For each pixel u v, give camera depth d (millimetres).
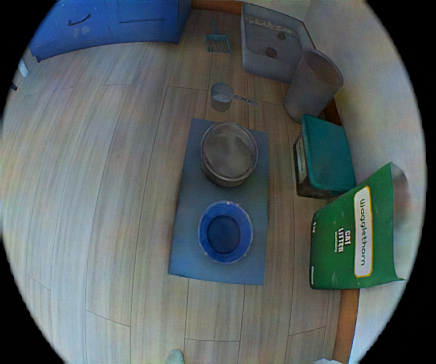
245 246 480
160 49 760
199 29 841
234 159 600
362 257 299
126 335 400
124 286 450
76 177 532
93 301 417
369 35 385
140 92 664
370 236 290
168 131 619
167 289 464
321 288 436
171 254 493
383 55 342
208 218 503
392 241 222
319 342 429
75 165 544
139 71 702
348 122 580
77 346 348
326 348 419
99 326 394
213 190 565
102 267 457
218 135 623
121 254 479
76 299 407
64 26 569
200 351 411
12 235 411
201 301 463
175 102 661
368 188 324
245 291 482
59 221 476
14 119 574
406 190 265
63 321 368
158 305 446
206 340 425
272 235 542
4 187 460
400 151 324
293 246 536
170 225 523
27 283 372
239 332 440
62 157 547
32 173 508
